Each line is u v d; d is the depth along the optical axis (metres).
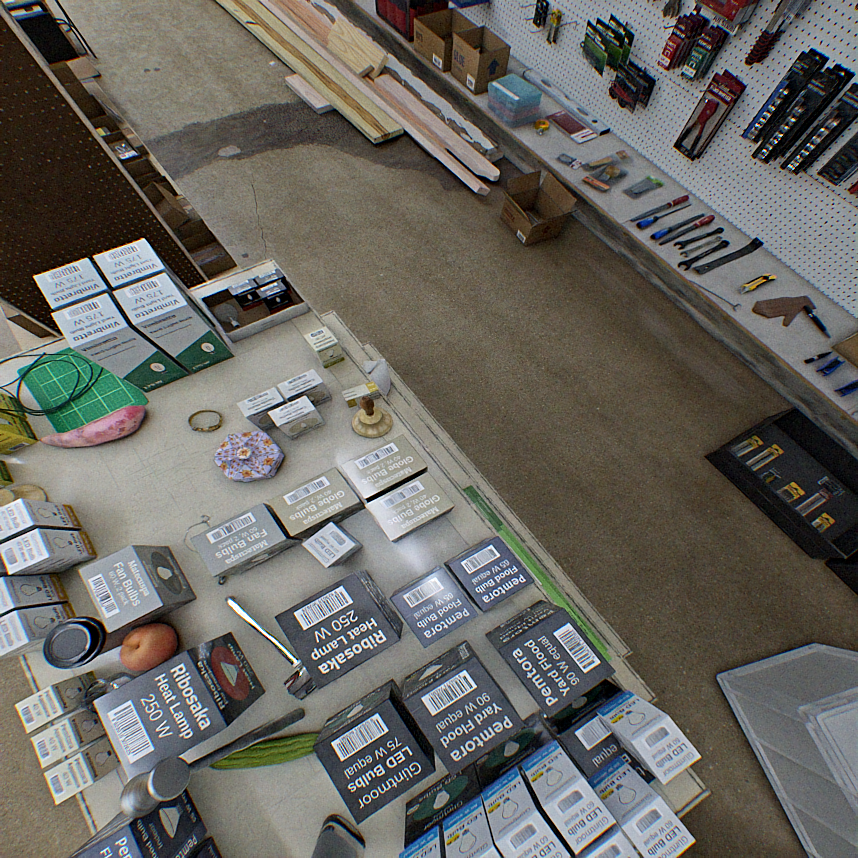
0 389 0.960
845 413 1.668
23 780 1.368
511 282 2.162
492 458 1.819
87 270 0.820
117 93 2.566
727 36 1.592
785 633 1.610
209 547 0.745
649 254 2.100
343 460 0.930
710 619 1.619
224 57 2.727
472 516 0.895
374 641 0.660
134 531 0.860
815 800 1.273
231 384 0.986
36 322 1.688
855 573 1.614
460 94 2.480
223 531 0.755
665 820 0.540
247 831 0.697
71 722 0.669
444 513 0.844
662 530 1.734
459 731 0.644
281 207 2.287
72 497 0.880
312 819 0.706
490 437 1.853
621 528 1.731
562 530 1.719
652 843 0.531
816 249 1.799
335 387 0.993
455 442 1.839
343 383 0.997
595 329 2.077
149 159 2.007
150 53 2.715
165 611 0.770
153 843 0.603
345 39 2.667
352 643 0.658
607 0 1.869
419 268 2.172
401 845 0.698
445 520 0.891
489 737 0.642
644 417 1.915
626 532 1.726
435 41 2.239
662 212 2.014
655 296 2.163
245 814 0.705
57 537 0.776
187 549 0.851
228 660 0.729
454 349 2.007
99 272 0.837
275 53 2.689
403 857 0.593
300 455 0.930
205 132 2.473
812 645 1.588
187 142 2.438
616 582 1.655
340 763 0.642
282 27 2.742
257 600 0.822
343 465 0.807
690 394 1.966
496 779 0.642
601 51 1.848
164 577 0.766
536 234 2.189
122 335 0.791
